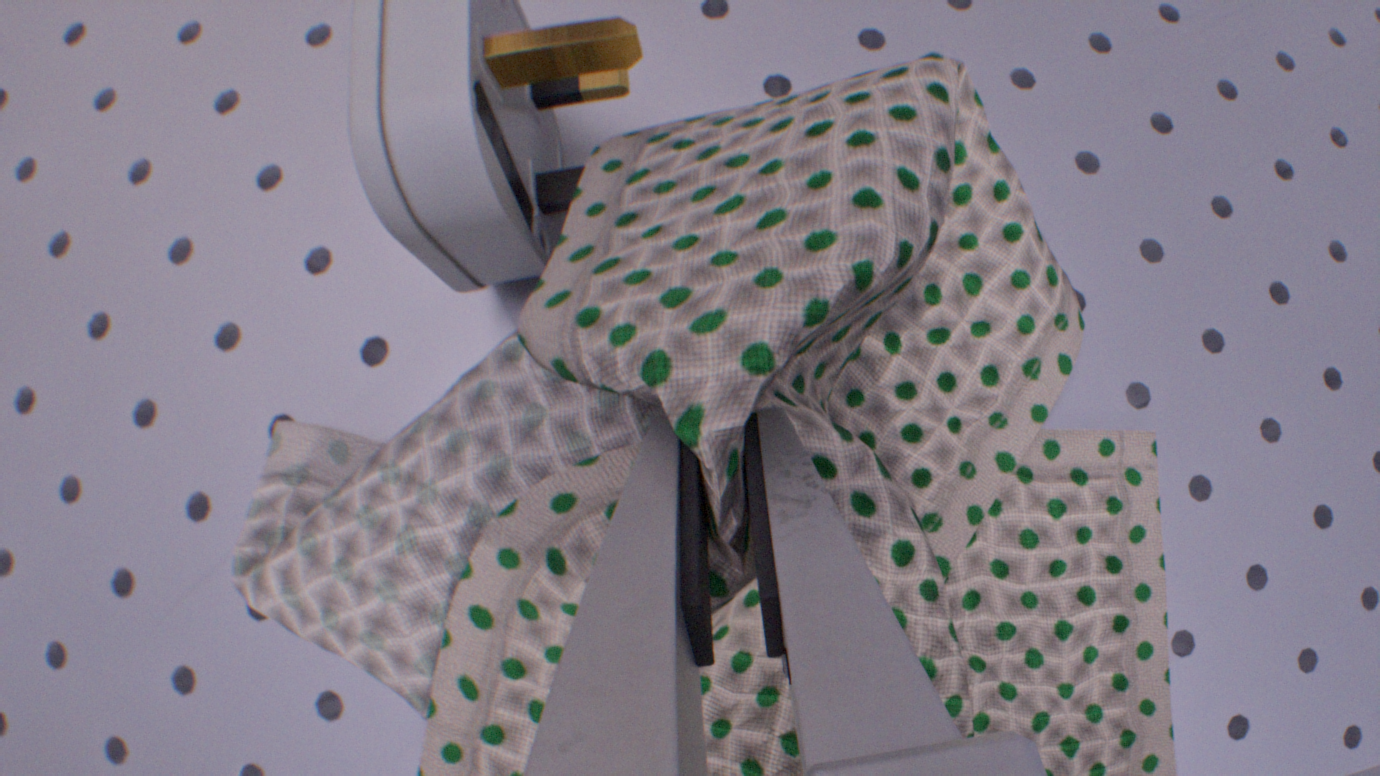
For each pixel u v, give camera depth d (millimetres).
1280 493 168
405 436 104
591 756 52
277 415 115
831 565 71
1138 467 155
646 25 129
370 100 75
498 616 103
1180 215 160
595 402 113
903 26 143
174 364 108
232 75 106
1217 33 162
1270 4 166
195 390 109
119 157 100
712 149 102
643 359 78
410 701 109
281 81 110
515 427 108
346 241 116
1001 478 145
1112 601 154
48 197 96
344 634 102
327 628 101
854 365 136
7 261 94
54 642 103
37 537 100
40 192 95
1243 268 164
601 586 65
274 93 109
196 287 108
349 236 117
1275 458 167
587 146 128
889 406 139
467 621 103
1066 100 152
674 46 131
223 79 106
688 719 64
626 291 85
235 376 112
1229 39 163
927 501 141
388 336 120
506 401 107
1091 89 154
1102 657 154
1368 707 176
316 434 108
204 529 111
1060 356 146
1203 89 161
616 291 86
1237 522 165
